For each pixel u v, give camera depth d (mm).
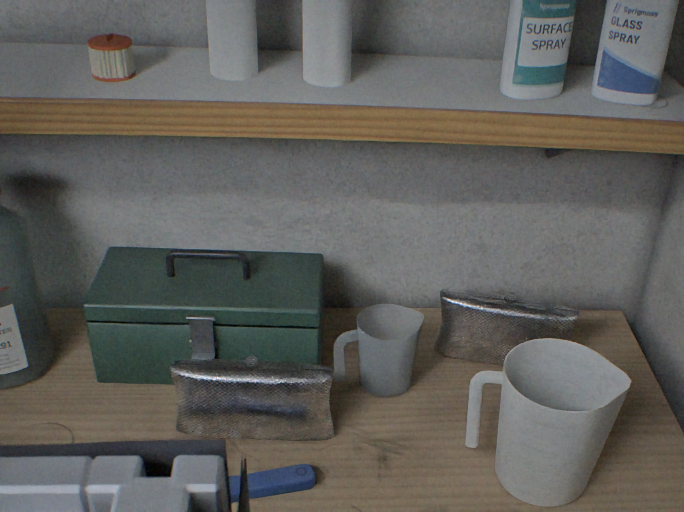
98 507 247
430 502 1088
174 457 264
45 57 1058
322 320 1294
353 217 1317
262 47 1142
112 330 1157
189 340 1176
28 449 253
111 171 1223
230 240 1316
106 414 1162
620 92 1083
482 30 1163
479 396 1070
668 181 1341
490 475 1136
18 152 1188
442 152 1268
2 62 1034
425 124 972
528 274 1419
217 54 1023
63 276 1317
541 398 1153
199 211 1279
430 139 983
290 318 1165
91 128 926
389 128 969
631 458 1186
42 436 1118
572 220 1365
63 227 1267
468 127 980
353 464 1129
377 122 963
